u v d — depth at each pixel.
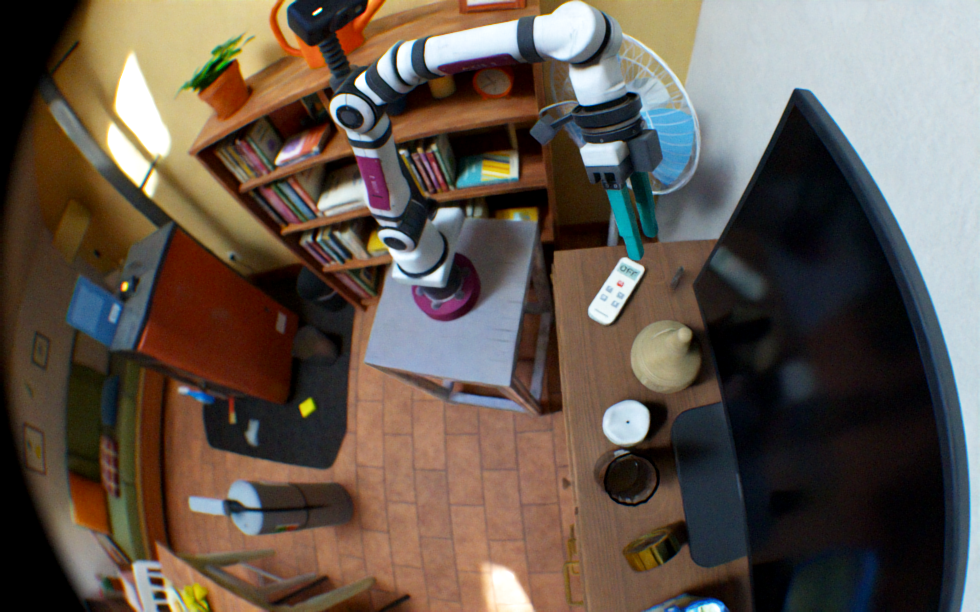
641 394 0.642
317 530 1.224
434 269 0.721
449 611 1.108
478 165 1.048
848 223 0.238
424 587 1.151
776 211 0.346
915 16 0.195
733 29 0.649
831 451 0.278
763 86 0.612
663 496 0.567
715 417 0.603
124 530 0.612
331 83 0.416
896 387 0.196
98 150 0.370
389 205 0.534
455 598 1.137
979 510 0.167
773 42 0.524
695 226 1.180
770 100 0.603
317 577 1.118
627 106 0.306
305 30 0.276
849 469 0.247
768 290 0.389
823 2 0.347
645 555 0.460
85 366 0.833
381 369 0.886
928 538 0.131
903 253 0.188
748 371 0.462
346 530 1.238
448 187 1.033
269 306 1.356
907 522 0.159
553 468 1.371
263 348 1.283
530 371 1.532
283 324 1.453
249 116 0.565
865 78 0.335
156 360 0.706
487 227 0.979
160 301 0.697
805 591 0.280
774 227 0.356
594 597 0.496
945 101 0.211
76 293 0.365
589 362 0.668
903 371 0.189
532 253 0.955
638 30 0.845
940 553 0.113
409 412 1.468
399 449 1.402
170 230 0.739
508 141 1.116
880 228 0.203
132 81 0.397
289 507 0.857
